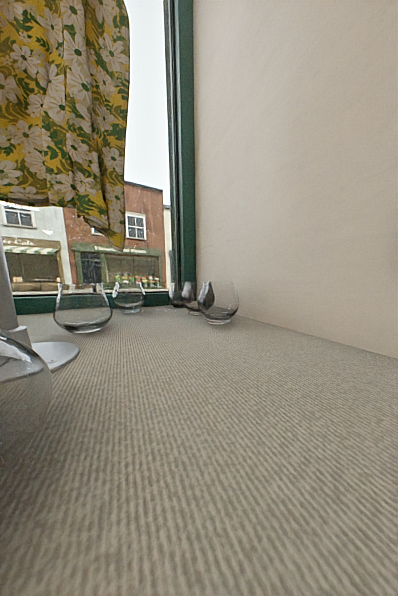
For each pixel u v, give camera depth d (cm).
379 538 5.5
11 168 22.6
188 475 7.3
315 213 24.5
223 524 5.8
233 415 10.5
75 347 20.7
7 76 21.0
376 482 7.0
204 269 58.2
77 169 24.8
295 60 25.4
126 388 13.3
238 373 15.4
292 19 25.3
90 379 14.5
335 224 22.4
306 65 24.1
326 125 22.5
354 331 21.4
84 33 23.0
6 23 20.4
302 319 27.6
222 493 6.6
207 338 25.0
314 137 23.9
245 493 6.6
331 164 22.3
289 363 17.2
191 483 7.0
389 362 17.4
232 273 43.8
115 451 8.3
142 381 14.2
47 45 22.5
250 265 37.6
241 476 7.2
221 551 5.2
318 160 23.6
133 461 7.8
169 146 74.6
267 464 7.7
